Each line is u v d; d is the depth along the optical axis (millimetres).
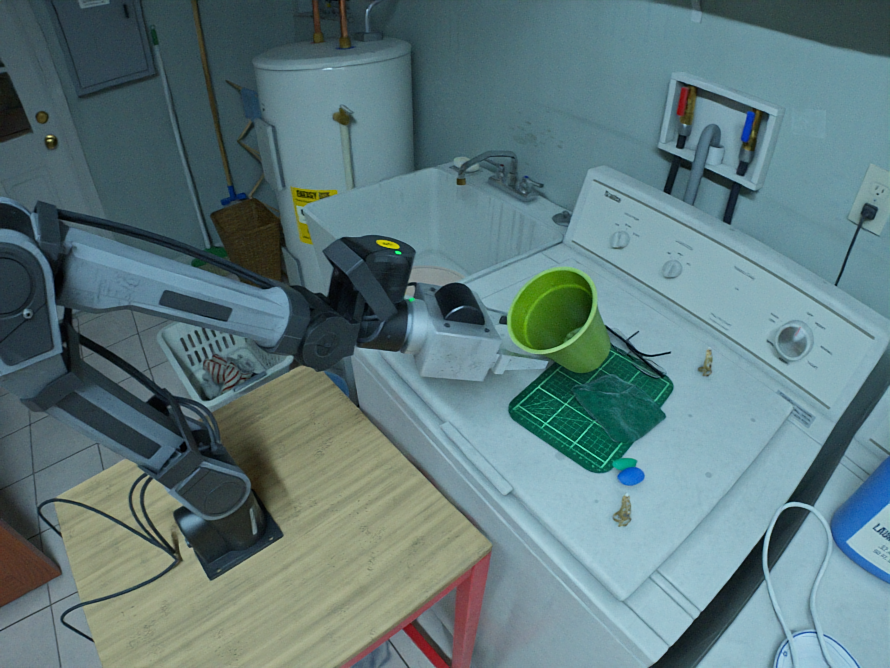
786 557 547
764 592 516
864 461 649
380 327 499
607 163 1191
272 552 532
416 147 1860
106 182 2144
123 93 1966
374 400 896
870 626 464
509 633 835
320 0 2157
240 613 475
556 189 1375
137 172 2221
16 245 228
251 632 460
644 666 494
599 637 555
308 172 1504
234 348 2174
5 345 244
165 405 455
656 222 929
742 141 866
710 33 818
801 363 750
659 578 546
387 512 575
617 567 537
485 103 1452
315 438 655
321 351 459
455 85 1524
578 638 605
